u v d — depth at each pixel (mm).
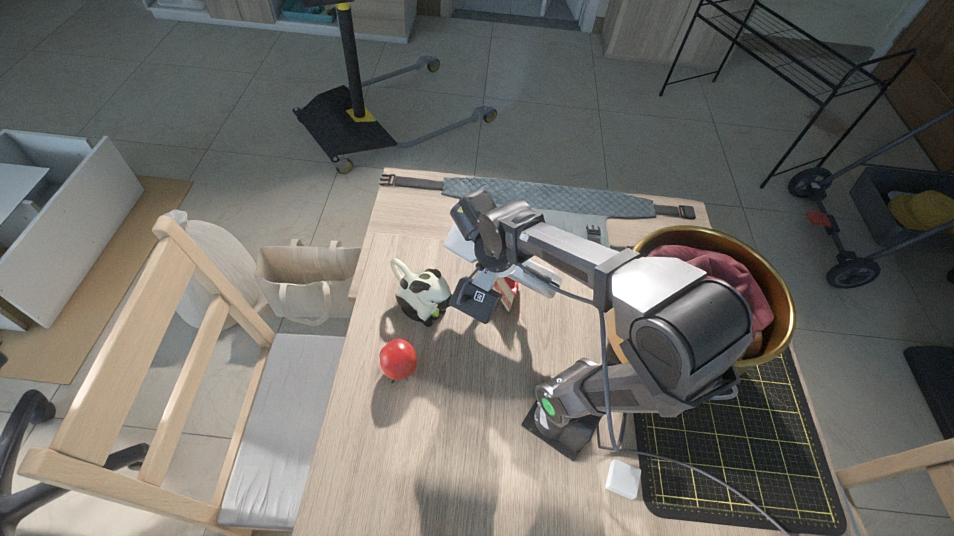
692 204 1473
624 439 748
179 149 2121
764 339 738
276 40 2685
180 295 822
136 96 2321
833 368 1669
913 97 2533
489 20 2948
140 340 731
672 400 410
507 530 664
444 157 2192
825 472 733
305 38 2711
